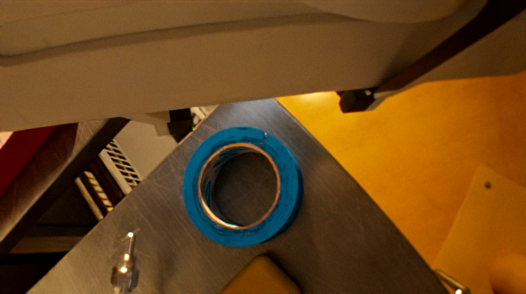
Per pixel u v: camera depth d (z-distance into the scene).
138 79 0.086
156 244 0.416
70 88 0.087
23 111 0.097
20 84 0.084
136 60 0.078
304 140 0.351
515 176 0.775
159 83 0.088
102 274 0.446
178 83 0.089
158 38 0.072
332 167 0.331
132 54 0.076
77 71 0.080
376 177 1.039
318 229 0.327
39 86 0.085
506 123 0.816
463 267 0.816
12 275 0.745
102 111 0.101
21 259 0.667
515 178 0.774
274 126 0.371
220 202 0.386
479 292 0.767
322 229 0.325
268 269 0.322
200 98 0.097
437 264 0.866
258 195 0.366
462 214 0.852
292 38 0.072
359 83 0.093
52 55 0.075
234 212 0.376
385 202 1.008
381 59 0.080
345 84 0.093
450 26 0.065
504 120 0.821
